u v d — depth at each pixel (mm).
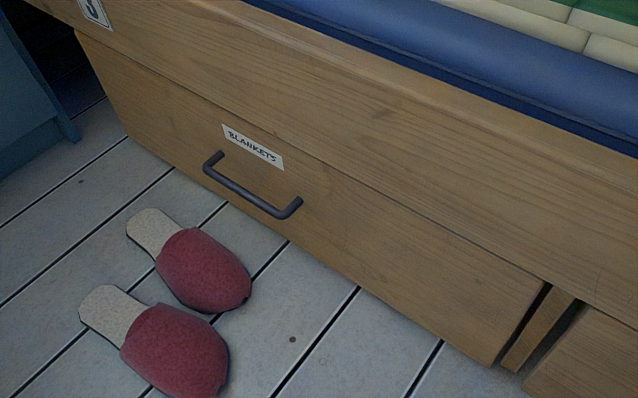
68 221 799
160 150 815
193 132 677
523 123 336
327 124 457
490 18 382
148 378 598
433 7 400
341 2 428
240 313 682
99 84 1030
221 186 747
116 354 652
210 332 625
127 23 577
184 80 582
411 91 364
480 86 382
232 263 685
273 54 437
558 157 319
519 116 341
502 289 460
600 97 336
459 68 385
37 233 785
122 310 676
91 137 925
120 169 869
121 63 675
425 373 619
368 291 660
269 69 457
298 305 687
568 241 361
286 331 663
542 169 332
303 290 701
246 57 467
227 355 628
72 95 1010
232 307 674
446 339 607
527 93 362
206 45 499
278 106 489
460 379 613
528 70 357
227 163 674
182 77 580
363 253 594
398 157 422
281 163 572
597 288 375
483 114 343
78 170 872
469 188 391
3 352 660
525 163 338
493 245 420
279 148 552
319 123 464
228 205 807
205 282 658
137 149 900
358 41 432
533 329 523
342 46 403
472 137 353
